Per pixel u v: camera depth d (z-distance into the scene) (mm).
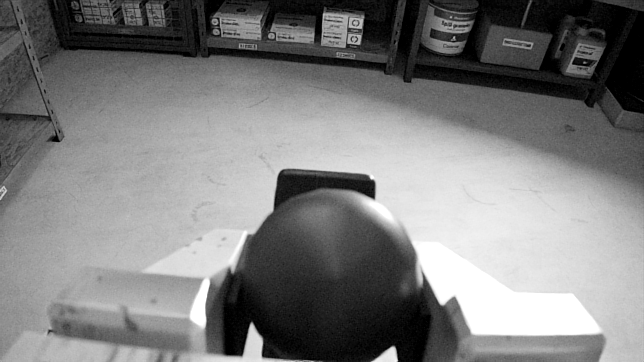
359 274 65
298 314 65
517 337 54
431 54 2269
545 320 57
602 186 1815
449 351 58
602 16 2422
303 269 66
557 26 2290
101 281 59
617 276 1459
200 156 1774
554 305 60
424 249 90
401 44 2637
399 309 67
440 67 2463
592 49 2114
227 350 75
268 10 2437
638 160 1979
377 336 66
